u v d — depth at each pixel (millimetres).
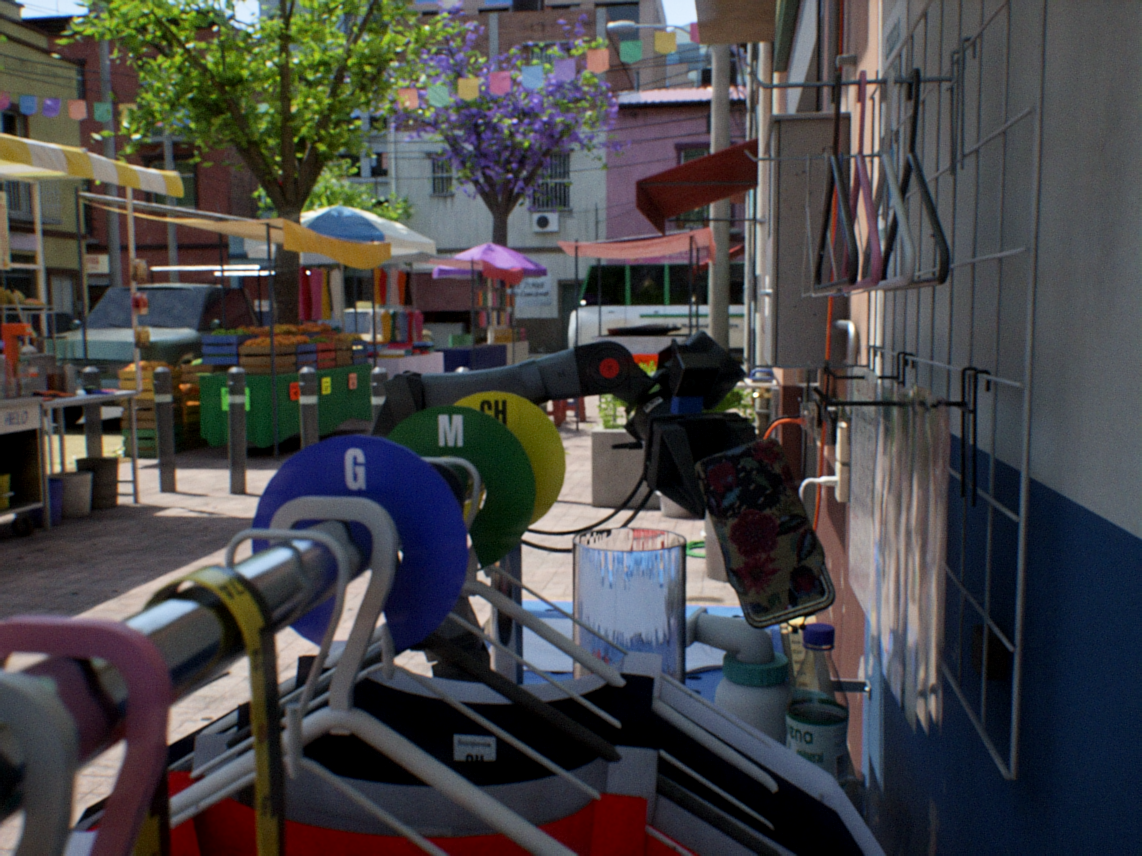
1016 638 811
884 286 1009
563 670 1565
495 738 596
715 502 1013
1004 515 961
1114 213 687
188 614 268
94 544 6095
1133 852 644
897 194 953
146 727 227
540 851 377
